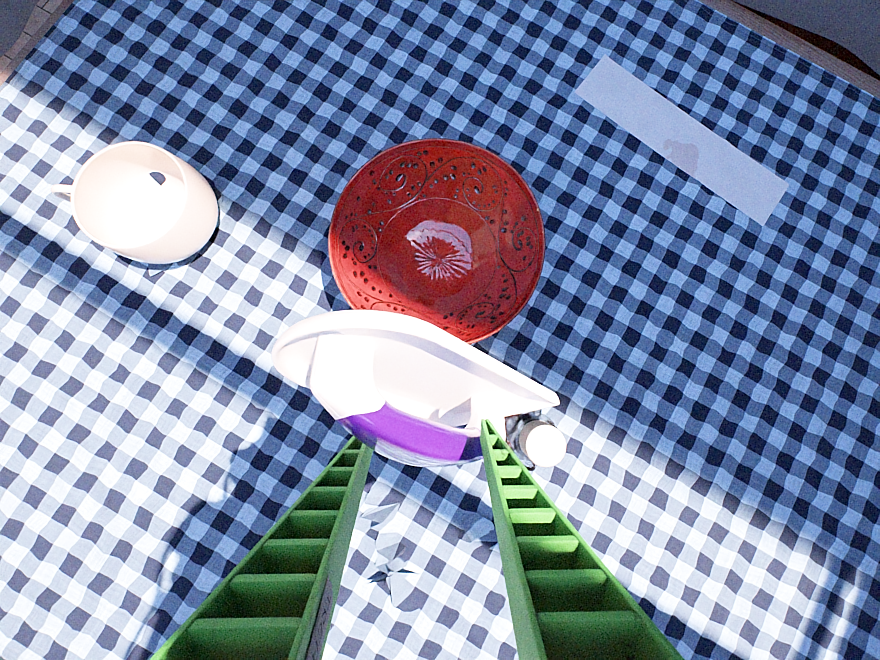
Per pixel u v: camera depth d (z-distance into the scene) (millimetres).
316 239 371
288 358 159
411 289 357
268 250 368
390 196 342
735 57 415
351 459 153
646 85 406
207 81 388
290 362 162
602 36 412
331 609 106
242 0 402
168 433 343
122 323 354
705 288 380
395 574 321
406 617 331
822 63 419
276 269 366
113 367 349
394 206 349
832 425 367
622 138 398
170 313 357
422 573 336
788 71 415
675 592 342
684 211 390
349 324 124
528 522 122
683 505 352
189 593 327
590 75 405
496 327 300
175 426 344
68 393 344
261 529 336
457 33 406
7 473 334
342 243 317
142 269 361
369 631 328
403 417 151
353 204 321
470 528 340
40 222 363
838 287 385
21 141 373
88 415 343
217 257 365
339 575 114
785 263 386
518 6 413
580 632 89
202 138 380
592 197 388
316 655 91
